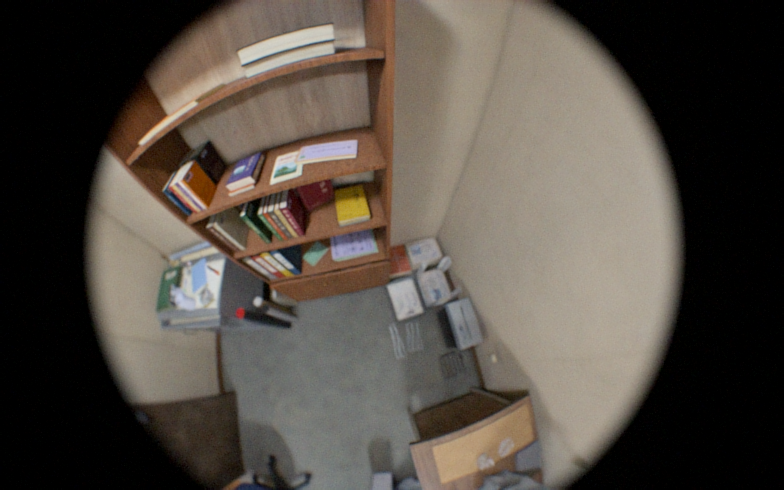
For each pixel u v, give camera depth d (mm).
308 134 637
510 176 671
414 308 1506
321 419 1072
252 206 646
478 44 397
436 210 1354
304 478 770
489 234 930
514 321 802
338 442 980
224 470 527
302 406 1115
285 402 1118
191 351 935
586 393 327
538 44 261
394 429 1044
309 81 454
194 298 778
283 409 1086
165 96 246
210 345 1175
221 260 900
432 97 609
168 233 772
